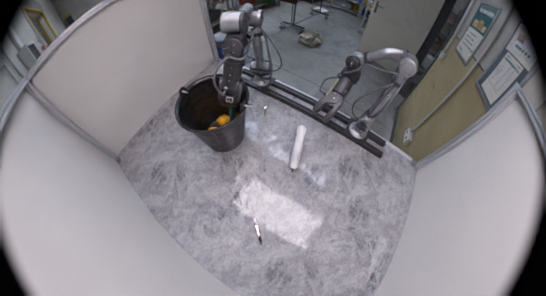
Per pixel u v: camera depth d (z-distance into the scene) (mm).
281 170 742
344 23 3335
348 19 3546
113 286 154
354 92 2055
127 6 402
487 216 161
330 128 845
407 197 651
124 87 640
